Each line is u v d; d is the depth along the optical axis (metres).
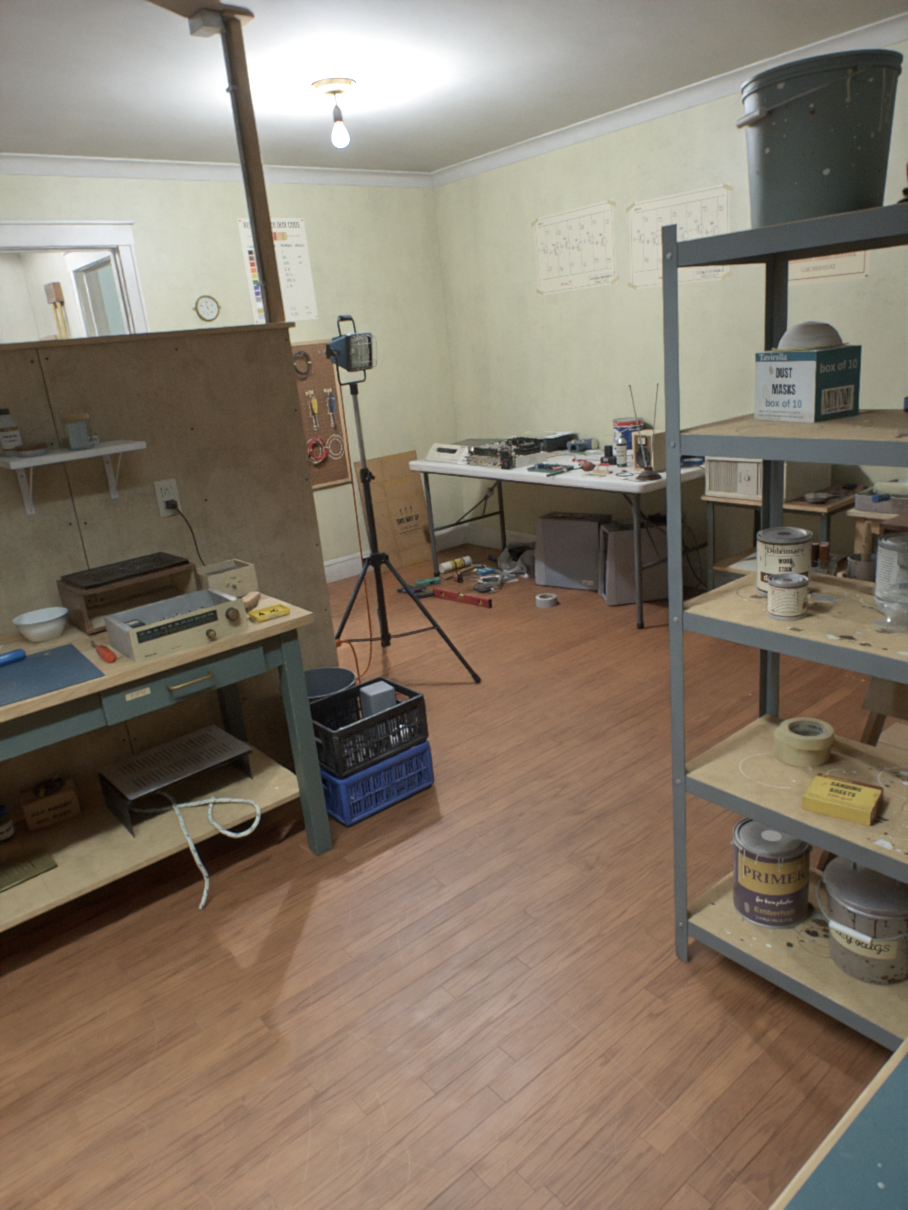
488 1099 1.686
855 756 1.845
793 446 1.442
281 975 2.075
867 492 3.496
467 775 2.925
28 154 3.932
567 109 4.085
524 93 3.731
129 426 2.563
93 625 2.355
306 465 2.968
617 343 4.651
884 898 1.670
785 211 1.425
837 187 1.382
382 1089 1.732
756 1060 1.714
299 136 4.100
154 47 2.757
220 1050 1.869
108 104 3.308
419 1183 1.532
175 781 2.422
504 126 4.304
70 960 2.200
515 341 5.250
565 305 4.864
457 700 3.530
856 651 1.453
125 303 4.421
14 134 3.593
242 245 4.724
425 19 2.744
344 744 2.836
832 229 1.298
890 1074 0.633
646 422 4.642
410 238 5.410
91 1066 1.860
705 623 1.686
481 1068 1.759
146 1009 2.008
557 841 2.503
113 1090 1.793
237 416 2.775
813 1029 1.774
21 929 2.343
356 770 2.648
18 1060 1.895
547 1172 1.529
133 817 2.473
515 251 5.051
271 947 2.176
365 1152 1.601
